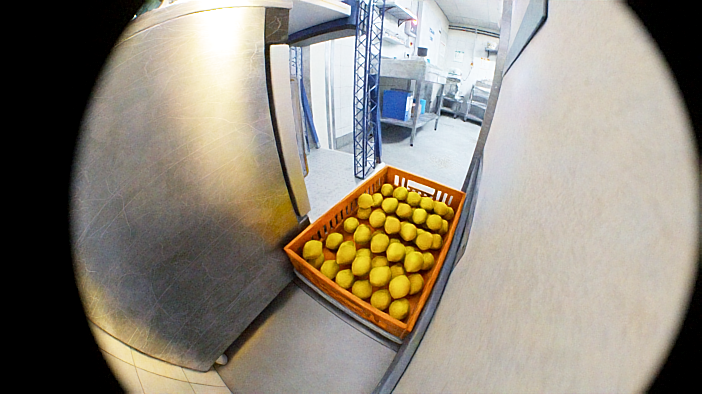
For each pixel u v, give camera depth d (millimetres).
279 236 448
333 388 365
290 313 545
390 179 870
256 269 397
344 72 1254
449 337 156
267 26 166
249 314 395
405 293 424
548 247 69
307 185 852
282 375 361
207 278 255
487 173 446
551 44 74
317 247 482
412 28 1521
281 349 433
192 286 216
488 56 2648
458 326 152
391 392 198
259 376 331
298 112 389
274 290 484
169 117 109
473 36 2495
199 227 225
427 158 1622
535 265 76
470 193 651
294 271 520
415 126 1671
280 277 496
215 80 154
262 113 274
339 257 484
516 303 77
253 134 278
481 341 90
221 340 289
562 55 60
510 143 244
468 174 1057
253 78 216
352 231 644
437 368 127
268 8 137
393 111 1773
